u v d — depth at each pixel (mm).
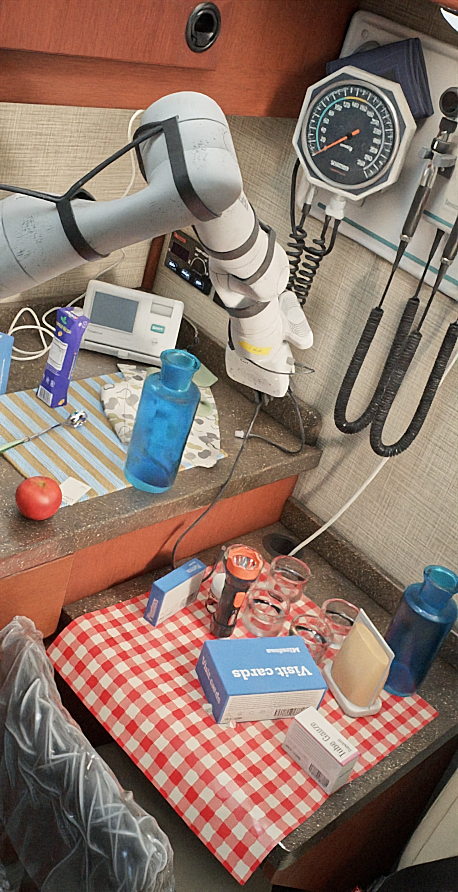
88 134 1705
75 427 1589
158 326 1819
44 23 1142
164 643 1489
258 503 1768
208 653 1415
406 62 1408
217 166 912
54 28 1154
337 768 1306
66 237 963
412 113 1430
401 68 1413
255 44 1426
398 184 1532
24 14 1117
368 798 1372
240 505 1725
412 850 1443
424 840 1423
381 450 1553
